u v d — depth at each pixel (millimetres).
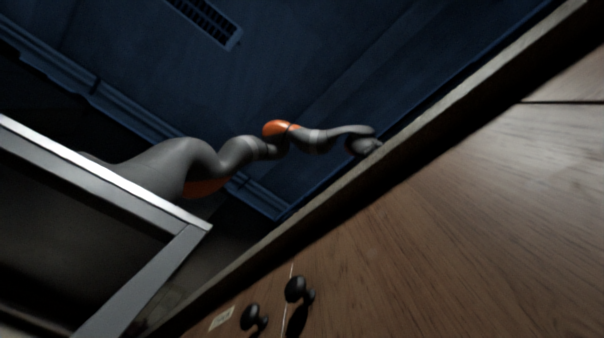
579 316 96
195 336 395
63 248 304
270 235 399
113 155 1815
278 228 395
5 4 2373
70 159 244
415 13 1899
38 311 331
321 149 855
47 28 2294
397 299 164
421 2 1865
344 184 319
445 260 159
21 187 263
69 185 224
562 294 104
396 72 2381
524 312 109
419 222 205
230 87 2571
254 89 2561
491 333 112
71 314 349
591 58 201
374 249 222
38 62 2145
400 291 167
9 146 217
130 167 405
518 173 168
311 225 351
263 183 3089
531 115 202
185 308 469
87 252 304
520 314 110
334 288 223
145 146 2165
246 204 2453
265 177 3046
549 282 111
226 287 430
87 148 1705
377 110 2562
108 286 333
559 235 122
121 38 2433
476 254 147
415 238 194
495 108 249
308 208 357
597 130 149
